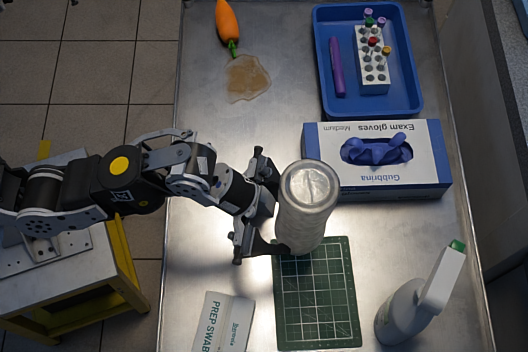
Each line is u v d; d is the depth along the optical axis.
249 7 1.114
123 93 2.042
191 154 0.655
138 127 1.979
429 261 0.884
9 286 1.255
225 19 1.047
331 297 0.856
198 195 0.668
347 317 0.843
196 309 0.851
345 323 0.839
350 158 0.902
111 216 0.714
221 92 1.025
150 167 0.651
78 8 2.219
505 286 0.979
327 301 0.854
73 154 1.402
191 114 1.004
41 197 0.698
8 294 1.247
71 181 0.685
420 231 0.907
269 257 0.887
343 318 0.843
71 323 1.546
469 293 0.862
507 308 0.971
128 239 1.795
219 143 0.978
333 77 1.037
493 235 0.950
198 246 0.895
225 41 1.054
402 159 0.905
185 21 1.098
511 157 0.988
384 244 0.897
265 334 0.835
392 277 0.873
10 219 0.697
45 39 2.151
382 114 0.952
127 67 2.093
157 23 2.186
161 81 2.065
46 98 2.032
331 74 1.040
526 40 1.028
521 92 0.978
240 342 0.777
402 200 0.931
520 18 1.039
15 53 2.122
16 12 2.210
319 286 0.864
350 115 0.951
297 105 1.013
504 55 1.016
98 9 2.217
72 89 2.050
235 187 0.691
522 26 1.034
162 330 0.837
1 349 1.647
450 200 0.931
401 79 1.035
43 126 1.980
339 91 1.000
